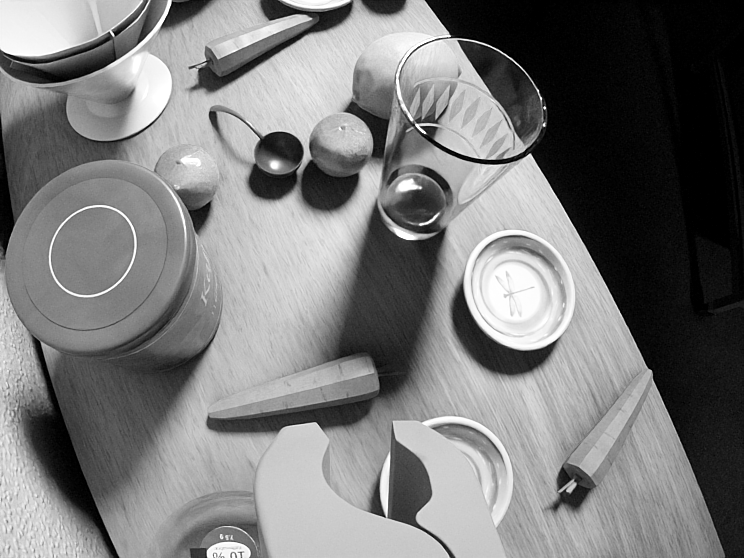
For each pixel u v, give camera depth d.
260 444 0.309
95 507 0.307
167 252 0.220
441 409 0.335
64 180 0.221
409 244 0.371
